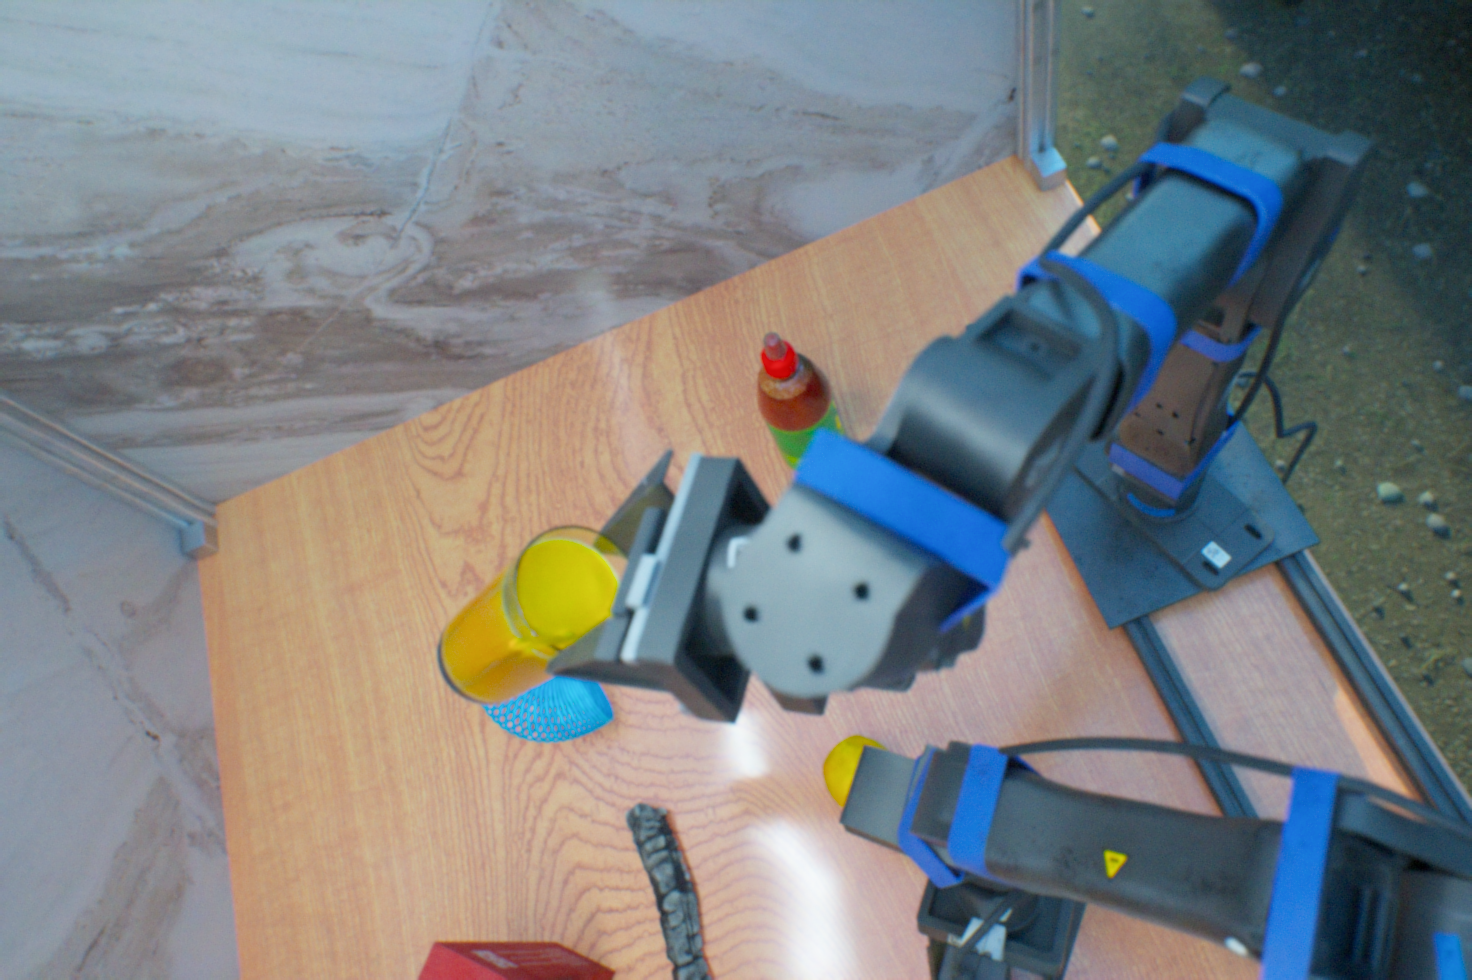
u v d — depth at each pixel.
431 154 0.863
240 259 0.889
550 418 1.114
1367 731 0.818
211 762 1.032
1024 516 0.353
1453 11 1.895
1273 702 0.842
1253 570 0.863
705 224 1.045
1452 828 0.402
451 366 1.102
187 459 1.088
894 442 0.413
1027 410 0.380
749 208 1.046
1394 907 0.437
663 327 1.127
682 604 0.429
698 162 0.970
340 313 0.983
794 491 0.349
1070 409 0.391
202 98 0.754
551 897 0.914
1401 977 0.429
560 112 0.870
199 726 1.037
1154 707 0.861
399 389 1.106
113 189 0.793
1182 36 2.012
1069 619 0.906
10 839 0.781
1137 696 0.868
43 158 0.753
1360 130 1.843
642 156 0.941
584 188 0.951
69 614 0.930
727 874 0.888
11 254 0.812
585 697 0.917
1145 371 0.421
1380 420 1.635
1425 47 1.879
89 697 0.913
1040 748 0.554
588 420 1.102
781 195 1.046
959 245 1.082
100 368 0.941
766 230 1.083
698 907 0.882
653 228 1.025
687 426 1.071
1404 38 1.896
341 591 1.089
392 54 0.774
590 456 1.084
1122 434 0.763
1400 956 0.433
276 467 1.149
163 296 0.895
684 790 0.925
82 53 0.699
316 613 1.086
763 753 0.921
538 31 0.798
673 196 0.997
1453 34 1.876
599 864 0.916
